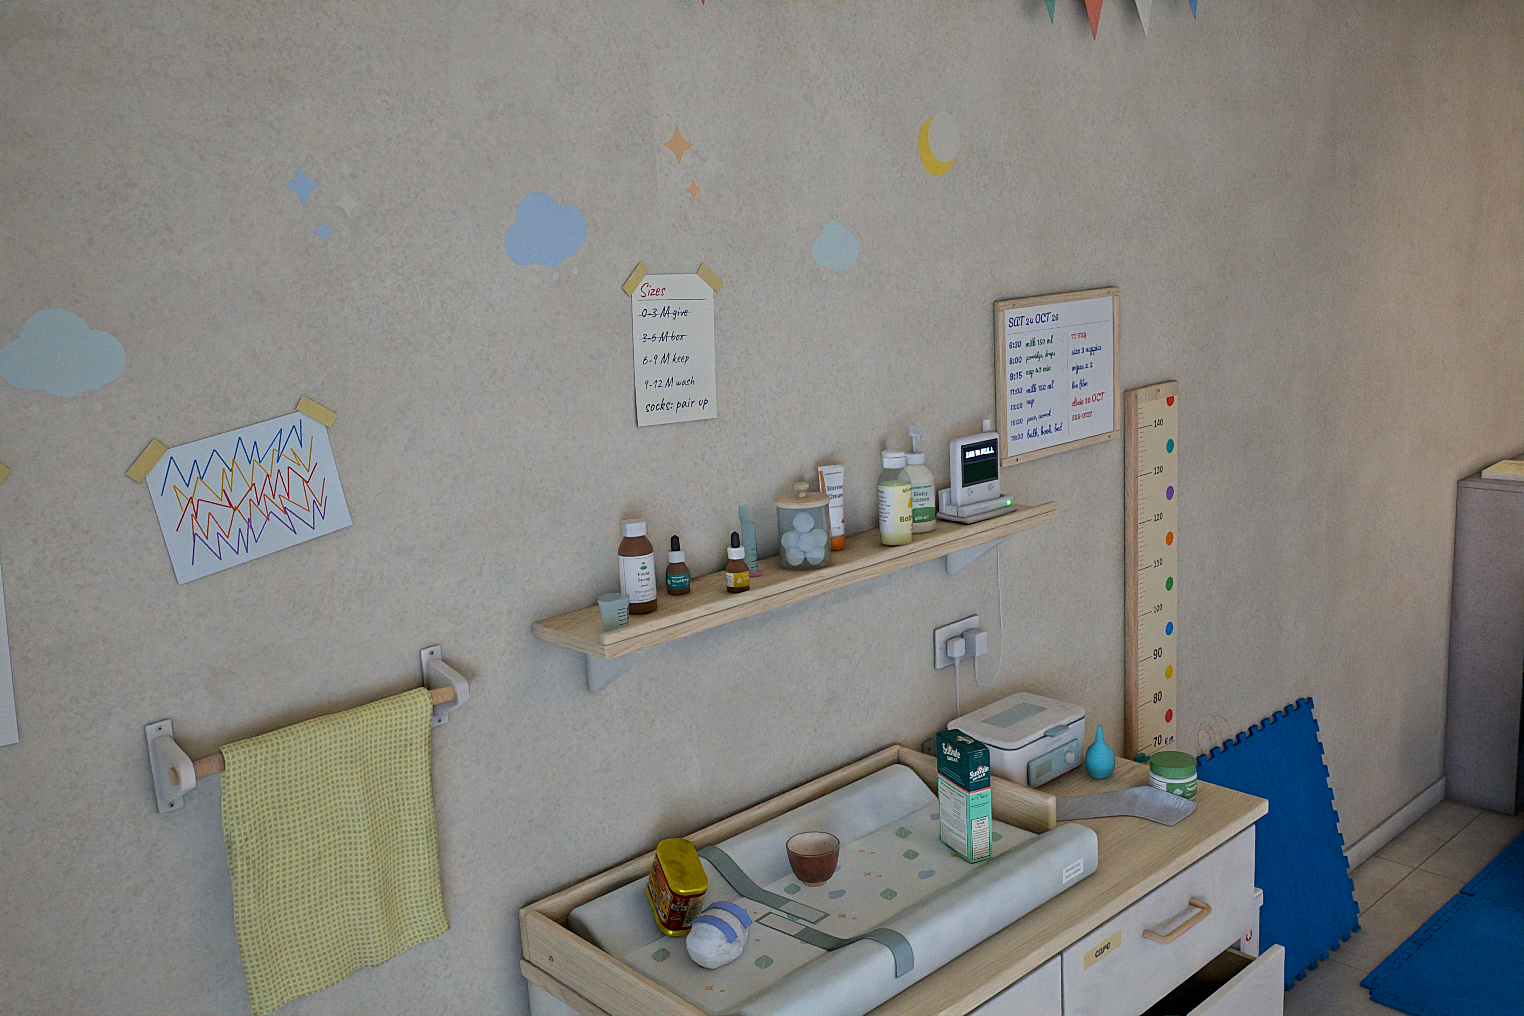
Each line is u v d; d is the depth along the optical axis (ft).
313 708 5.294
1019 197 7.934
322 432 5.188
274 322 5.016
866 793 7.082
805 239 6.803
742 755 6.912
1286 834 10.741
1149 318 9.022
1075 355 8.443
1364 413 11.431
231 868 4.962
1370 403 11.489
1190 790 7.230
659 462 6.328
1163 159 8.921
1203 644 10.011
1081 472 8.686
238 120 4.845
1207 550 9.895
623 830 6.432
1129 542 9.085
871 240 7.128
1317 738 11.247
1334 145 10.523
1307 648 11.199
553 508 5.953
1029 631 8.495
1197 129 9.161
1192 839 6.817
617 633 5.570
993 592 8.195
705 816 6.784
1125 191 8.665
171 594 4.873
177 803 4.957
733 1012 5.225
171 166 4.708
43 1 4.383
